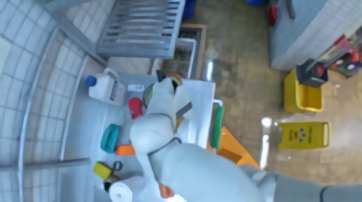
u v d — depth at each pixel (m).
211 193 0.132
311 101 1.251
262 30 1.702
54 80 0.522
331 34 0.794
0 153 0.288
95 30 0.706
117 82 0.691
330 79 1.438
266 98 1.520
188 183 0.153
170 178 0.174
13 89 0.345
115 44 0.717
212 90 0.752
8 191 0.287
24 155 0.393
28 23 0.348
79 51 0.632
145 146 0.224
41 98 0.470
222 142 1.475
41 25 0.404
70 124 0.616
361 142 1.162
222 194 0.127
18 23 0.308
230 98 1.575
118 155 0.715
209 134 1.523
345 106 1.328
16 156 0.356
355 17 0.517
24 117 0.376
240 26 1.752
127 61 1.099
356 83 1.345
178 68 1.669
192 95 0.764
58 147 0.570
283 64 1.432
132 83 0.823
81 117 0.686
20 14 0.304
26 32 0.352
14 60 0.332
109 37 0.735
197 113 0.741
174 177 0.169
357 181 1.040
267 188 0.374
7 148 0.320
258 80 1.574
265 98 1.521
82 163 0.694
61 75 0.555
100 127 0.788
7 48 0.291
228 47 1.707
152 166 0.219
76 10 0.548
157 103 0.354
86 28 0.640
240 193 0.123
